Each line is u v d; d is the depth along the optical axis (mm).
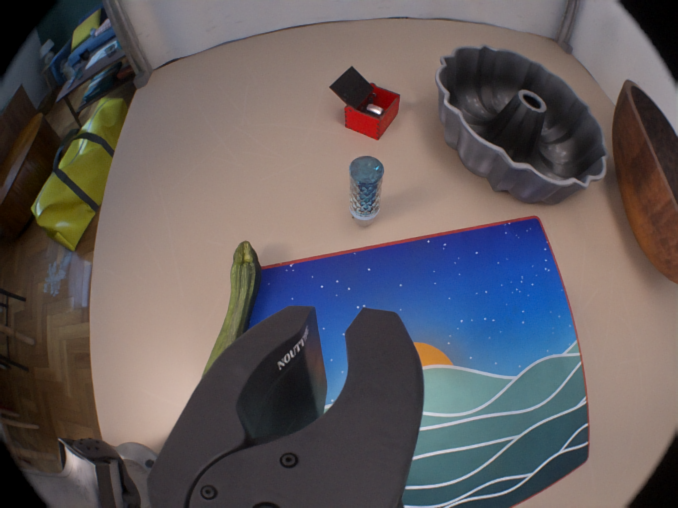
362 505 56
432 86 453
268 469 66
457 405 287
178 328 331
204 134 435
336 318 327
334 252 353
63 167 1089
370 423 77
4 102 1020
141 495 207
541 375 289
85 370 1004
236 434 75
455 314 322
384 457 67
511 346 305
